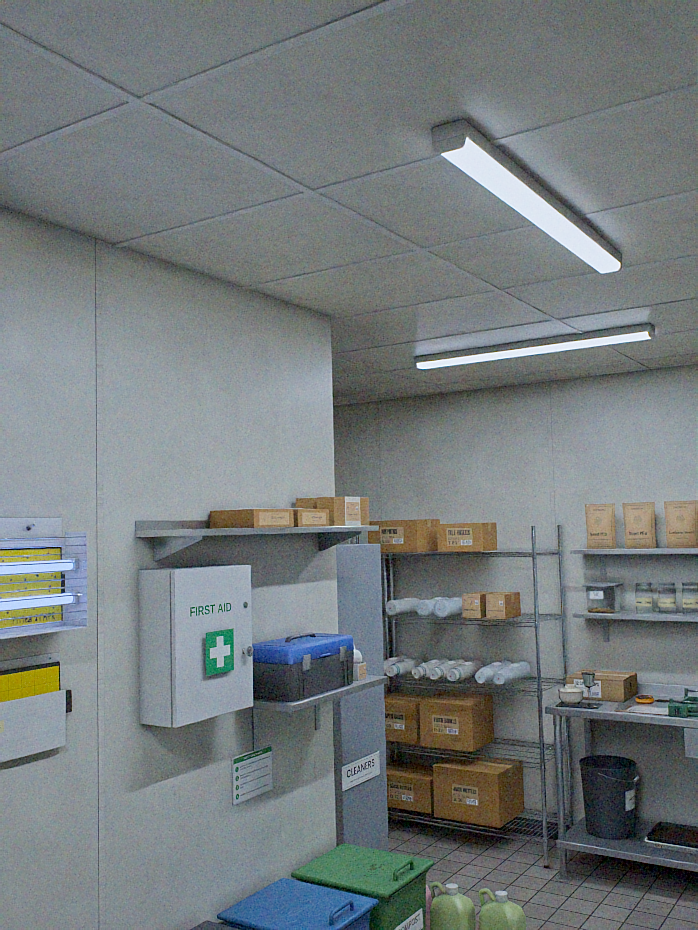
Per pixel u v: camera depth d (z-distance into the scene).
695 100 1.889
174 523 2.872
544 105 1.894
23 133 1.964
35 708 2.366
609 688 4.872
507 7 1.533
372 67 1.721
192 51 1.647
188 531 2.616
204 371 3.041
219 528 2.976
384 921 3.046
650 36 1.636
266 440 3.306
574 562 5.339
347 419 6.260
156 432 2.834
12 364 2.397
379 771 3.926
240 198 2.378
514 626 5.045
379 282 3.221
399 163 2.176
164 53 1.652
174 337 2.928
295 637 3.159
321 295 3.379
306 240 2.735
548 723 5.380
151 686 2.681
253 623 3.181
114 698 2.625
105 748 2.586
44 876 2.387
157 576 2.689
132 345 2.769
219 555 3.050
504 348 4.360
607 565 5.232
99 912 2.531
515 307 3.640
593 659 5.251
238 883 3.033
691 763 4.933
